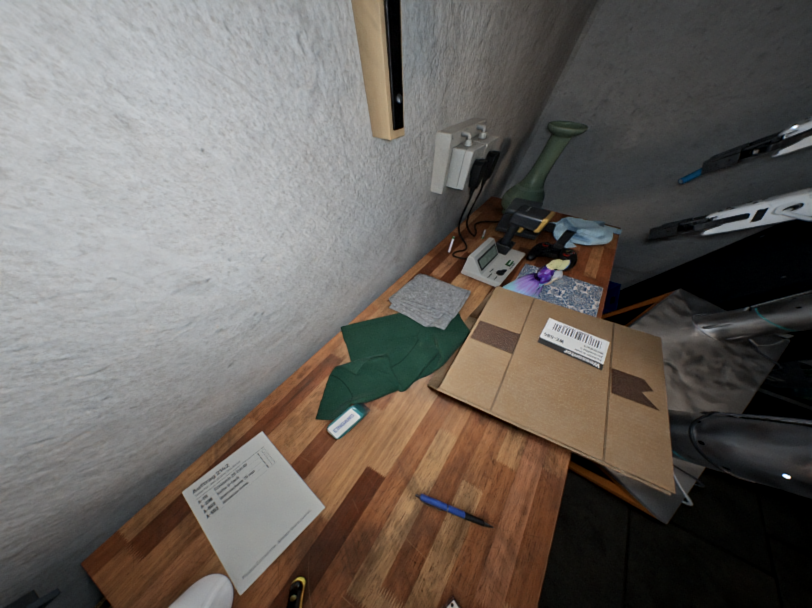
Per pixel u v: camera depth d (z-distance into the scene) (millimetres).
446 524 283
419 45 235
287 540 269
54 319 139
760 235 788
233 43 132
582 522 844
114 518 295
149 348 196
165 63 116
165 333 199
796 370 1048
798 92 561
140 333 183
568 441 205
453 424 356
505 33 343
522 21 362
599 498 890
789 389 1080
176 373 234
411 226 508
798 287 619
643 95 679
